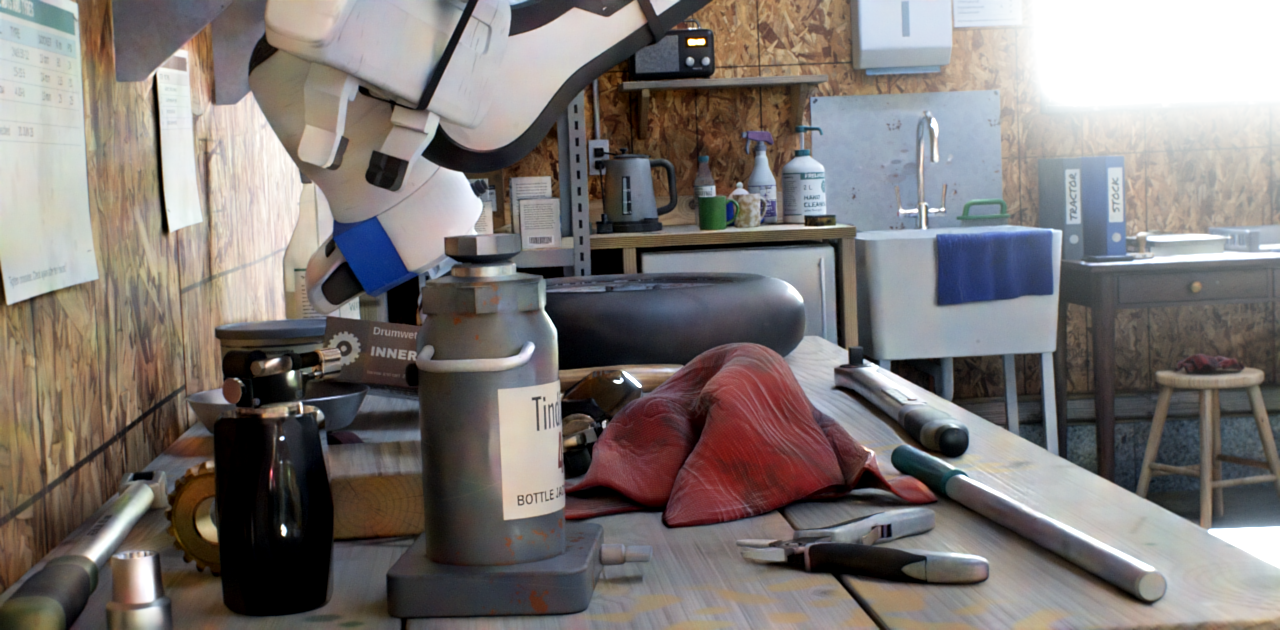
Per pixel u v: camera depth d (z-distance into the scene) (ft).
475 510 3.191
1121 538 3.570
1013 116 20.249
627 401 4.735
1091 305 18.360
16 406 3.962
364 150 4.114
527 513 3.204
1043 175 19.645
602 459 4.090
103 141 5.002
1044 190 19.634
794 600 3.180
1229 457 18.427
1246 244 19.013
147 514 4.259
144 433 5.395
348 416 5.262
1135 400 20.286
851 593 3.257
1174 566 3.317
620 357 6.347
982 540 3.604
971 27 20.153
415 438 5.297
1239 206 20.482
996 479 4.261
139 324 5.395
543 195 16.606
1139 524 3.694
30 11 4.186
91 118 4.861
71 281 4.467
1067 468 4.367
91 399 4.705
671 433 4.139
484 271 3.223
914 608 3.090
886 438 4.939
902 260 17.857
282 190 9.375
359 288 4.264
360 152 4.113
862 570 3.325
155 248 5.713
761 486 3.973
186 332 6.213
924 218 19.579
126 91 5.360
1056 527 3.438
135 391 5.288
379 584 3.436
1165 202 20.425
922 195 19.592
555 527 3.253
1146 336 20.514
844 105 20.107
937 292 17.850
